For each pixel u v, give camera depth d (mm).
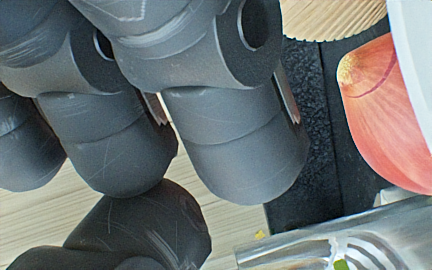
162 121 161
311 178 882
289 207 906
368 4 354
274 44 135
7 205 830
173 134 164
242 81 126
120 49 131
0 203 826
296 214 917
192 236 163
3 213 836
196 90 130
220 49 121
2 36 133
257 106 133
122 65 133
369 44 321
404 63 101
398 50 102
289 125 140
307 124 827
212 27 120
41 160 174
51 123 154
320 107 815
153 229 157
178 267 160
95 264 146
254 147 135
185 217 163
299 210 913
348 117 327
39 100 152
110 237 154
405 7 96
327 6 352
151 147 156
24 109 169
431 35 89
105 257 148
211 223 915
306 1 350
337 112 777
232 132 133
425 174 310
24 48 136
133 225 157
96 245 153
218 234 930
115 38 123
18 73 147
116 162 154
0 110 166
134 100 152
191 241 163
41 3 132
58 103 148
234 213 912
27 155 172
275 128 136
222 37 121
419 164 308
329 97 796
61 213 854
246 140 135
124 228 156
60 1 135
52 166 177
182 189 170
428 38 91
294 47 758
